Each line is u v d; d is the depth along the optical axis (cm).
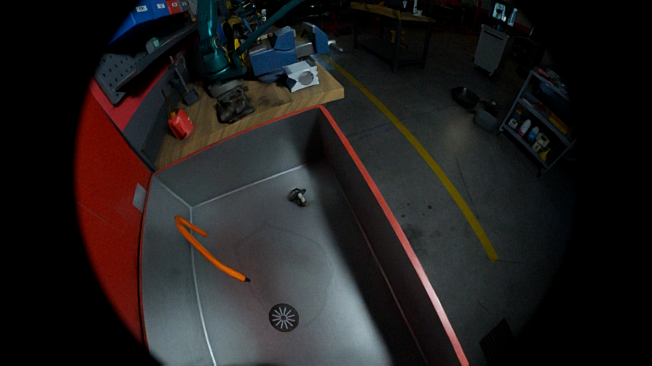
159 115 53.0
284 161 59.4
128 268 22.1
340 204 54.7
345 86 221.4
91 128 18.6
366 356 30.0
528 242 90.5
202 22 43.4
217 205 57.5
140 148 42.3
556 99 105.0
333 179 59.8
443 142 157.7
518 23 344.3
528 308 62.1
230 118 51.4
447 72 245.5
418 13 180.9
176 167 43.1
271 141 51.4
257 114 52.9
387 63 260.6
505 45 176.5
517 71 275.4
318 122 52.5
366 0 377.1
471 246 101.8
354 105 196.3
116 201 24.6
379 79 228.6
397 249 29.5
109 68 24.8
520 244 92.0
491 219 109.6
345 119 183.6
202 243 49.7
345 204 54.6
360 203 43.4
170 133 55.1
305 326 35.9
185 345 24.1
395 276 34.7
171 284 32.2
